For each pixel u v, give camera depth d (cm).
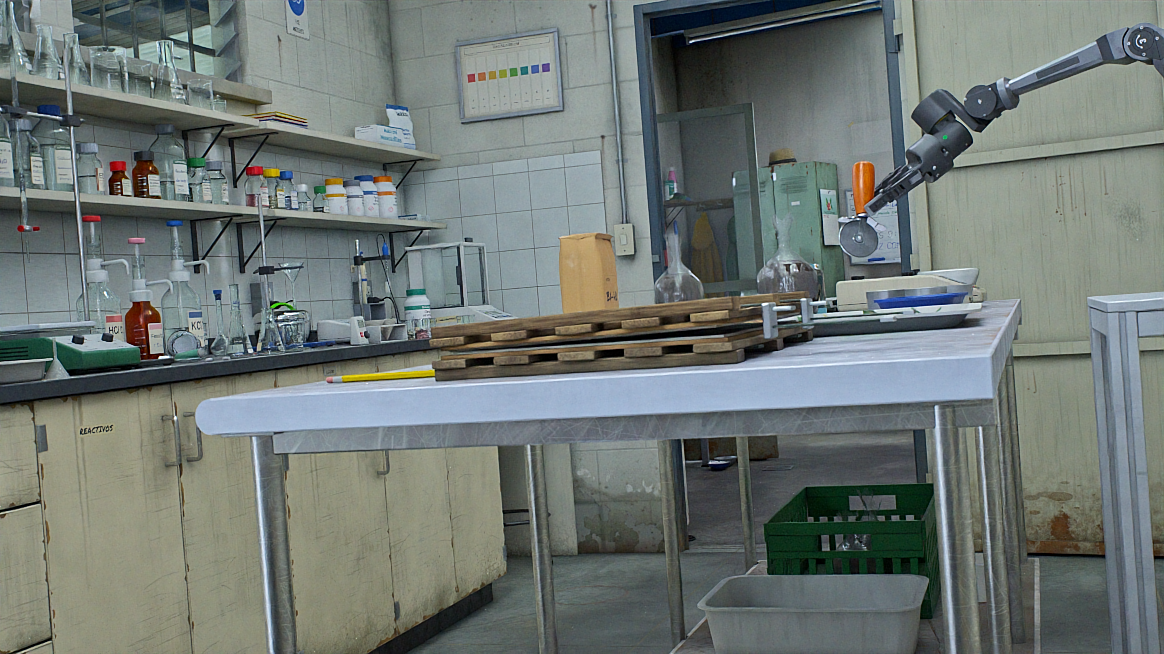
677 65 958.7
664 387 111.4
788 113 915.7
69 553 243.3
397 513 366.3
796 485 644.8
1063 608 372.5
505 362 123.6
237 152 419.0
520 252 513.0
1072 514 439.3
